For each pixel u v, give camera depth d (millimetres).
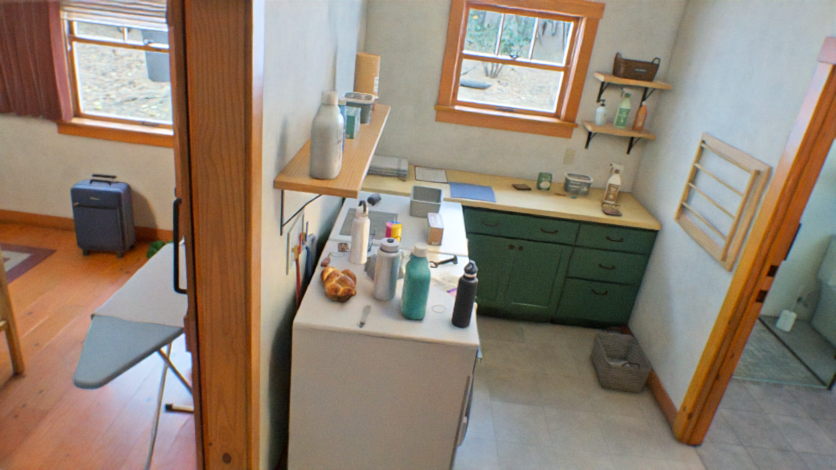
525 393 3178
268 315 1858
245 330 1581
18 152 4086
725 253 2715
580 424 2992
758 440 3040
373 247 2508
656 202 3617
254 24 1260
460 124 3885
